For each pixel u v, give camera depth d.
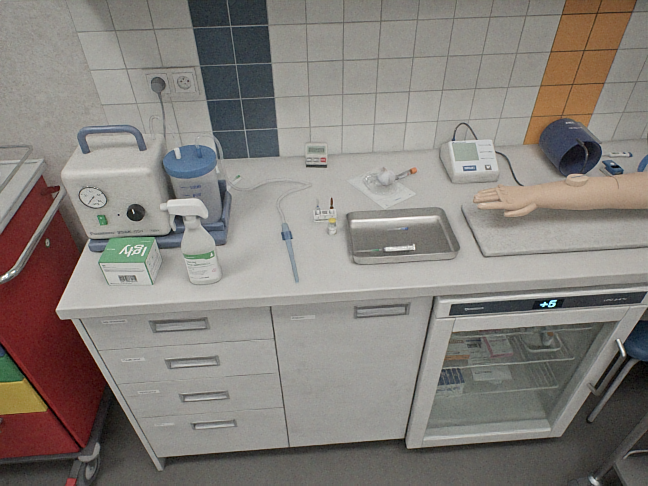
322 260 1.148
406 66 1.348
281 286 1.085
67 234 1.518
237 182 1.408
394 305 1.159
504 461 1.671
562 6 1.270
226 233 1.194
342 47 1.300
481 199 1.150
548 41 1.330
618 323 1.239
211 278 1.081
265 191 1.371
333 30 1.268
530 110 1.469
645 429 1.290
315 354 1.272
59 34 1.232
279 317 1.160
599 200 1.130
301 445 1.614
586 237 1.169
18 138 1.414
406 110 1.438
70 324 1.503
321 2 1.220
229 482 1.630
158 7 1.200
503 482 1.618
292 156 1.516
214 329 1.172
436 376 1.338
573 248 1.147
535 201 1.132
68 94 1.338
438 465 1.664
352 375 1.353
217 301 1.062
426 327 1.230
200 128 1.428
